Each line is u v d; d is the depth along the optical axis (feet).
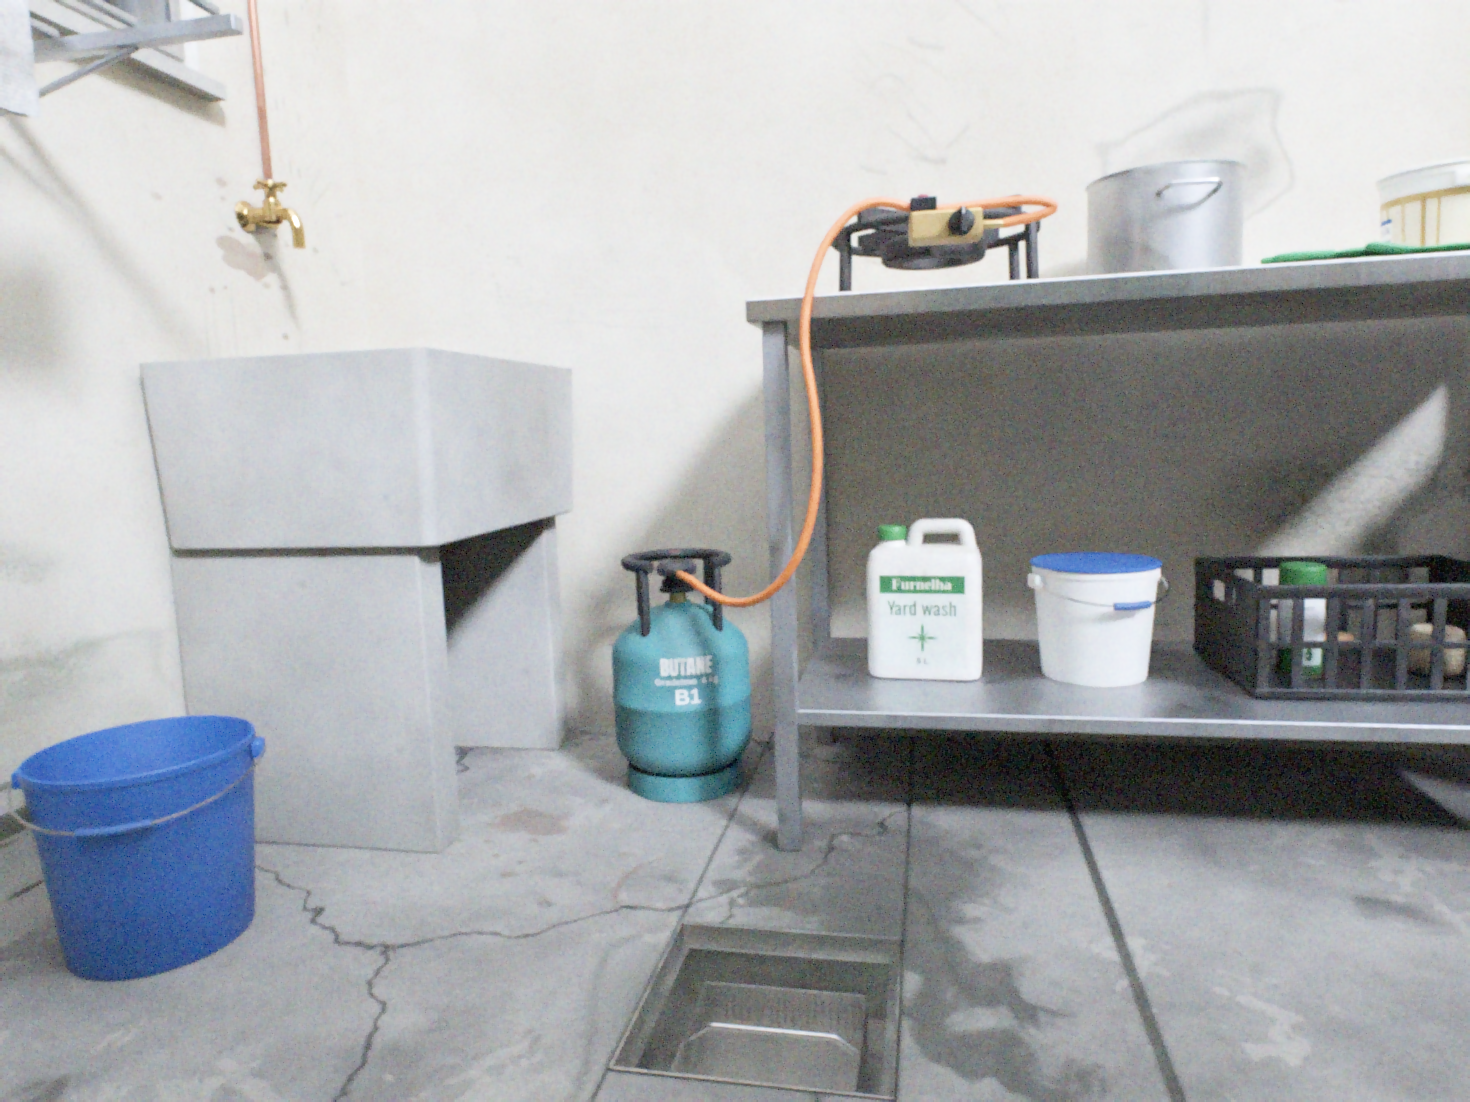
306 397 4.685
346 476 4.714
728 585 6.677
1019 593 6.281
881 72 6.036
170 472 4.914
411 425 4.597
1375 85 5.503
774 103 6.193
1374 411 5.721
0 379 4.206
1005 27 5.857
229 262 5.597
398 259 6.861
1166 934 3.950
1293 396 5.799
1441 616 4.465
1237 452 5.903
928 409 6.246
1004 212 4.624
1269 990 3.544
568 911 4.323
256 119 5.837
